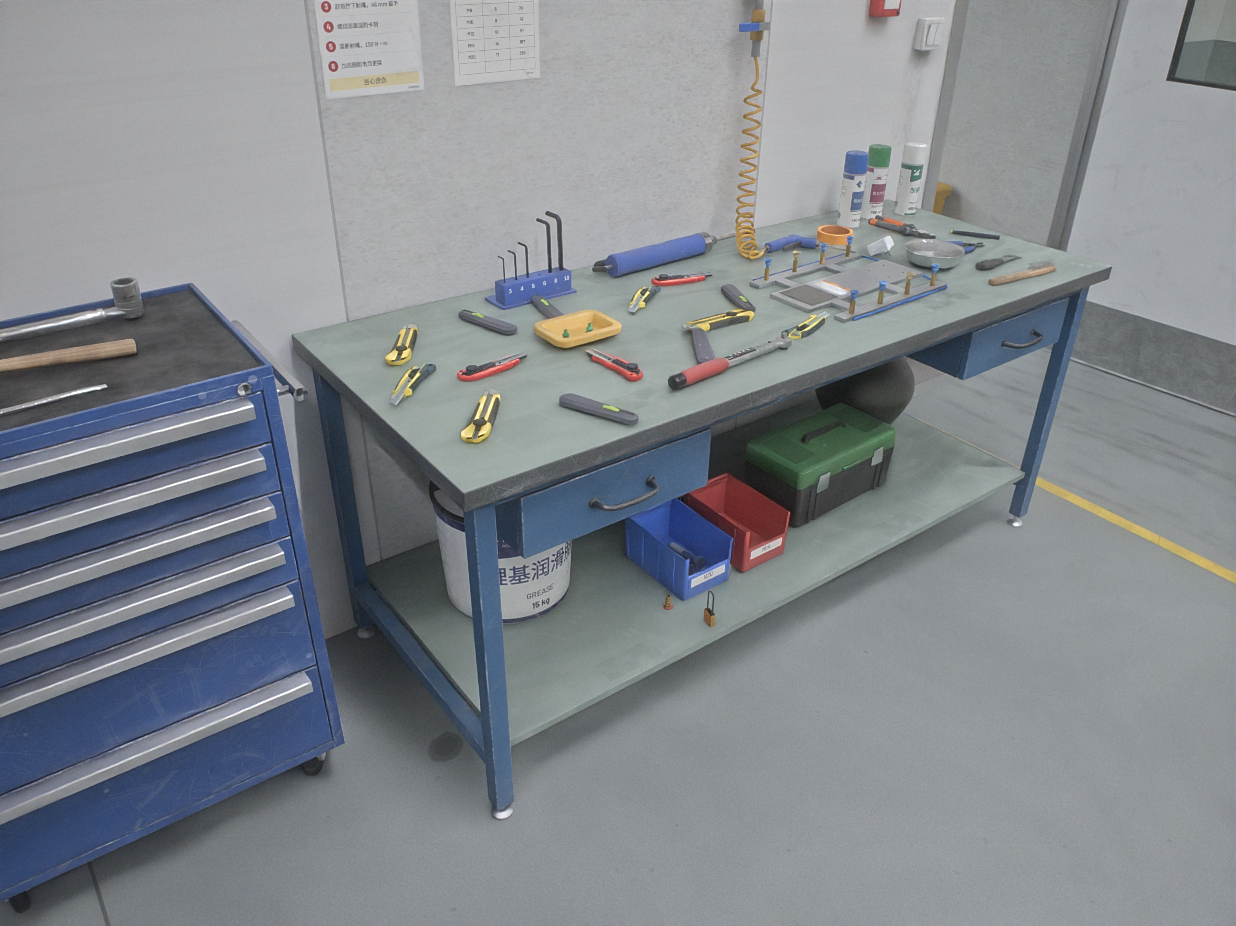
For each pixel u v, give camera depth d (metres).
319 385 2.003
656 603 2.213
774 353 1.912
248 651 1.675
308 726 1.832
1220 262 3.349
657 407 1.700
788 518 2.331
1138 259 3.562
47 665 1.458
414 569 2.309
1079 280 2.354
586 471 1.630
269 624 1.678
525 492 1.565
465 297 2.151
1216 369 3.479
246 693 1.715
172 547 1.467
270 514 1.548
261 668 1.708
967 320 2.110
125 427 1.380
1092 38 3.834
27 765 1.507
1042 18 3.975
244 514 1.524
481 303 2.120
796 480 2.411
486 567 1.581
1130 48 3.335
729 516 2.524
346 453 2.107
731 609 2.199
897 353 1.996
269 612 1.627
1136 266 3.576
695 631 2.131
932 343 2.121
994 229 4.466
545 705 1.927
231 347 1.558
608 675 2.005
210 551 1.548
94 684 1.520
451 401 1.706
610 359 1.848
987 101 4.297
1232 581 2.622
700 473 1.819
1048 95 4.058
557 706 1.925
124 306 1.628
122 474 1.405
